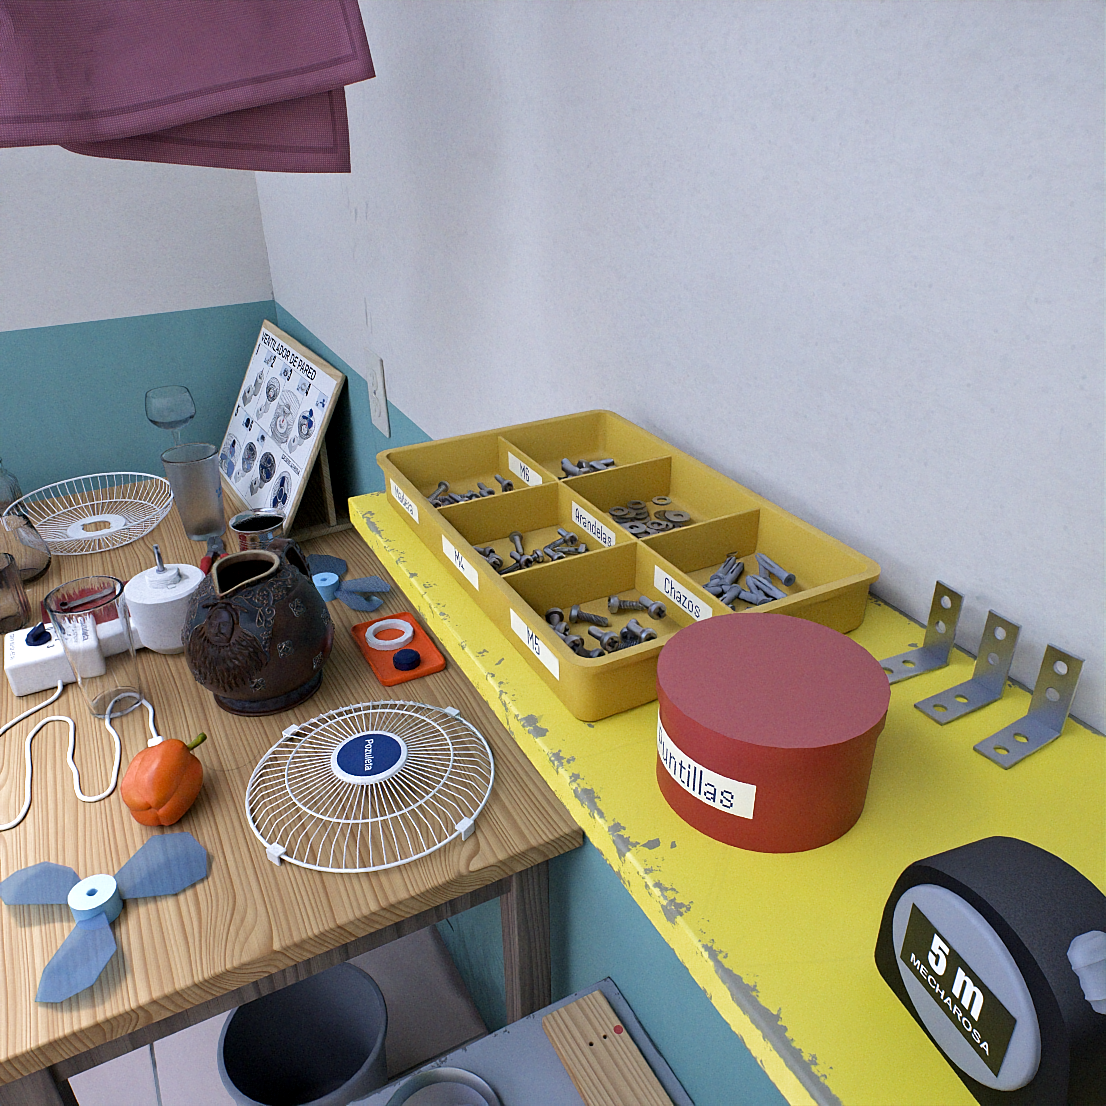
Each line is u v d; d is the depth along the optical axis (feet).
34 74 1.911
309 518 5.305
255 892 2.920
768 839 1.104
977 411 1.373
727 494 1.806
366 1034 4.788
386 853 3.057
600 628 1.543
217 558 4.890
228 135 2.229
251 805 3.196
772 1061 0.912
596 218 2.202
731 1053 2.595
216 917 2.836
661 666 1.168
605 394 2.361
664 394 2.117
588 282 2.306
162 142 2.168
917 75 1.331
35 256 5.189
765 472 1.854
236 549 4.978
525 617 1.379
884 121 1.401
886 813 1.170
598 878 3.194
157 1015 2.623
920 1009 0.882
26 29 1.878
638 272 2.095
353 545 5.003
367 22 3.259
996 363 1.326
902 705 1.364
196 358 5.823
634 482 1.936
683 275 1.946
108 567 4.817
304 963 2.982
